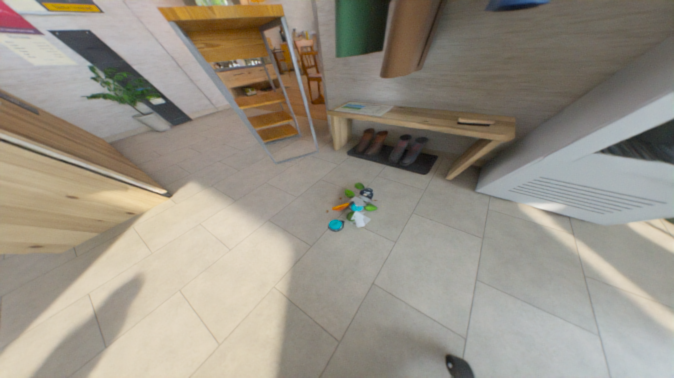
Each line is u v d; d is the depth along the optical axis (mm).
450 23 660
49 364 535
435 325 543
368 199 950
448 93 870
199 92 2333
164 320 603
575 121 582
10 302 685
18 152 601
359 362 492
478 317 551
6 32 1234
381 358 496
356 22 557
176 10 515
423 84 892
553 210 796
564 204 740
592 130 494
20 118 807
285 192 1079
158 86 1996
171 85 2077
